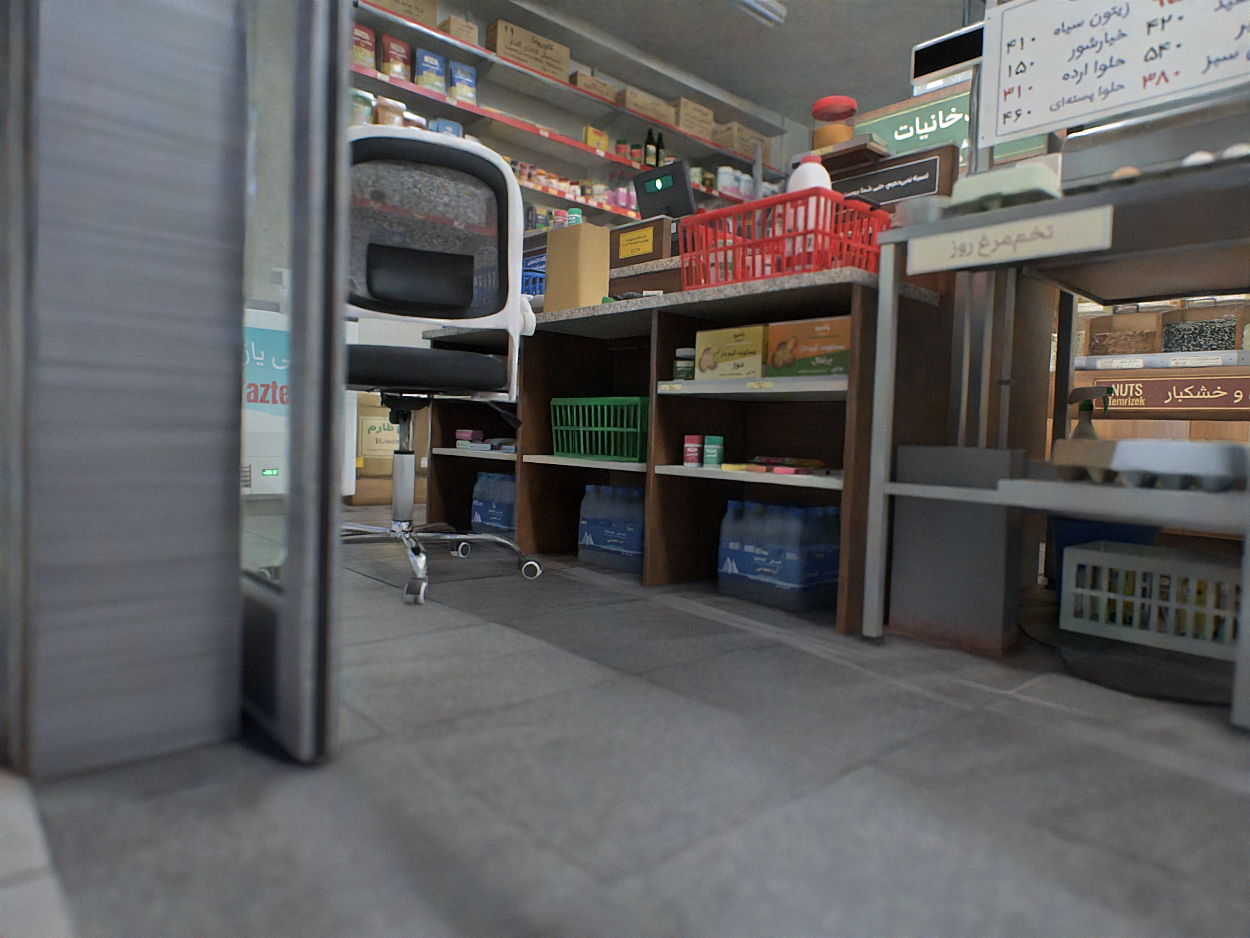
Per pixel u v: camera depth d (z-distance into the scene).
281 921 0.589
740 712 1.072
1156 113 5.622
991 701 1.158
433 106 3.996
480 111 4.049
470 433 2.666
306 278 0.824
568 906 0.620
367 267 1.695
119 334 0.828
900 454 1.551
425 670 1.206
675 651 1.360
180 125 0.855
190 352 0.874
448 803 0.783
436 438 2.741
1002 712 1.108
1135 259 1.564
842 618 1.516
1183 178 1.095
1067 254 1.461
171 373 0.862
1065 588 1.625
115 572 0.837
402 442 1.931
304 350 0.828
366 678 1.158
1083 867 0.705
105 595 0.832
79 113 0.795
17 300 0.789
